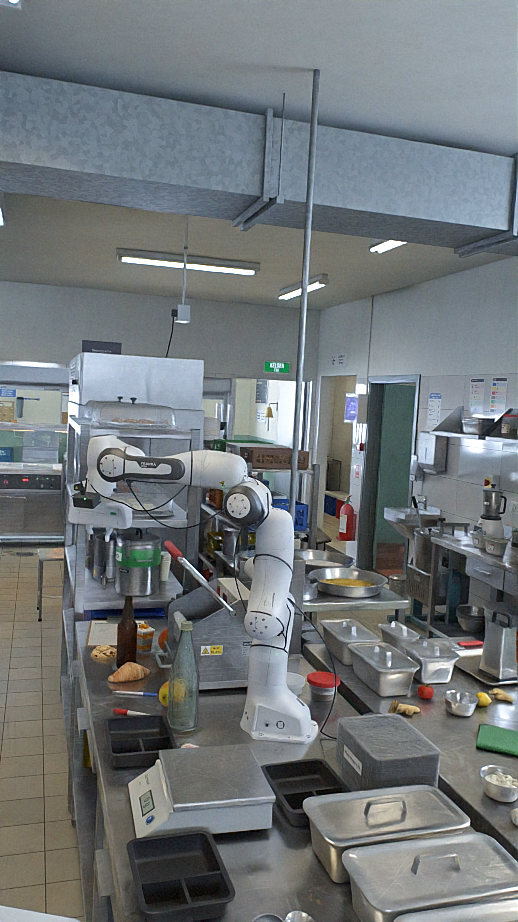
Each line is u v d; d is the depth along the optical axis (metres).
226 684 2.370
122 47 2.576
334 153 2.998
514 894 1.317
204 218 4.975
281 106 3.017
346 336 8.699
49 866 2.793
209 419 5.998
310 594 3.519
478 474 6.035
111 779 1.798
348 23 2.333
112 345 8.811
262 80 2.782
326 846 1.457
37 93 2.658
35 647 5.147
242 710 2.237
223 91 2.900
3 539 8.729
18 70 2.808
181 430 3.217
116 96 2.737
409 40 2.420
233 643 2.364
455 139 3.282
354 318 8.493
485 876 1.342
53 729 3.921
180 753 1.761
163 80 2.828
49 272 7.629
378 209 3.075
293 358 9.479
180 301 8.997
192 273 7.221
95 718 2.129
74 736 3.012
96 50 2.609
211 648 2.343
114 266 7.057
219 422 6.362
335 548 9.250
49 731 3.895
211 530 6.430
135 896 1.384
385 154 3.061
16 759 3.584
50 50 2.628
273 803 1.729
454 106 2.926
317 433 9.509
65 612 4.161
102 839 1.977
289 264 6.478
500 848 1.425
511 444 5.628
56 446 11.308
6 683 4.495
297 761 1.851
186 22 2.380
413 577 5.961
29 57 2.692
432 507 6.688
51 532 8.293
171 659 2.445
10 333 8.473
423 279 6.872
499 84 2.709
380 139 3.049
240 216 3.232
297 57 2.581
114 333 8.807
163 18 2.363
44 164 2.687
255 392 12.257
